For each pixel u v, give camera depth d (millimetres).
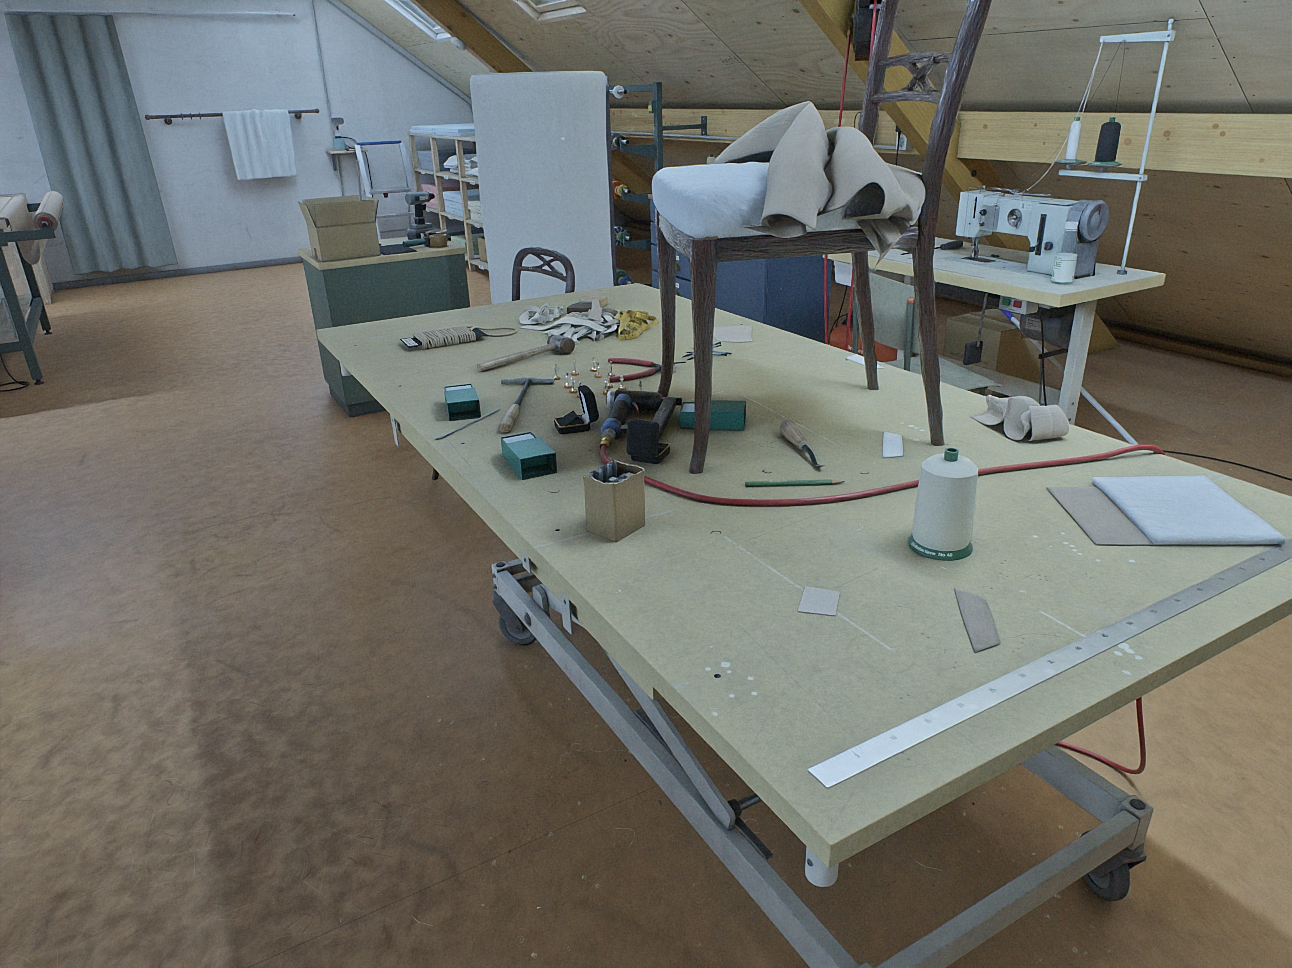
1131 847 1566
